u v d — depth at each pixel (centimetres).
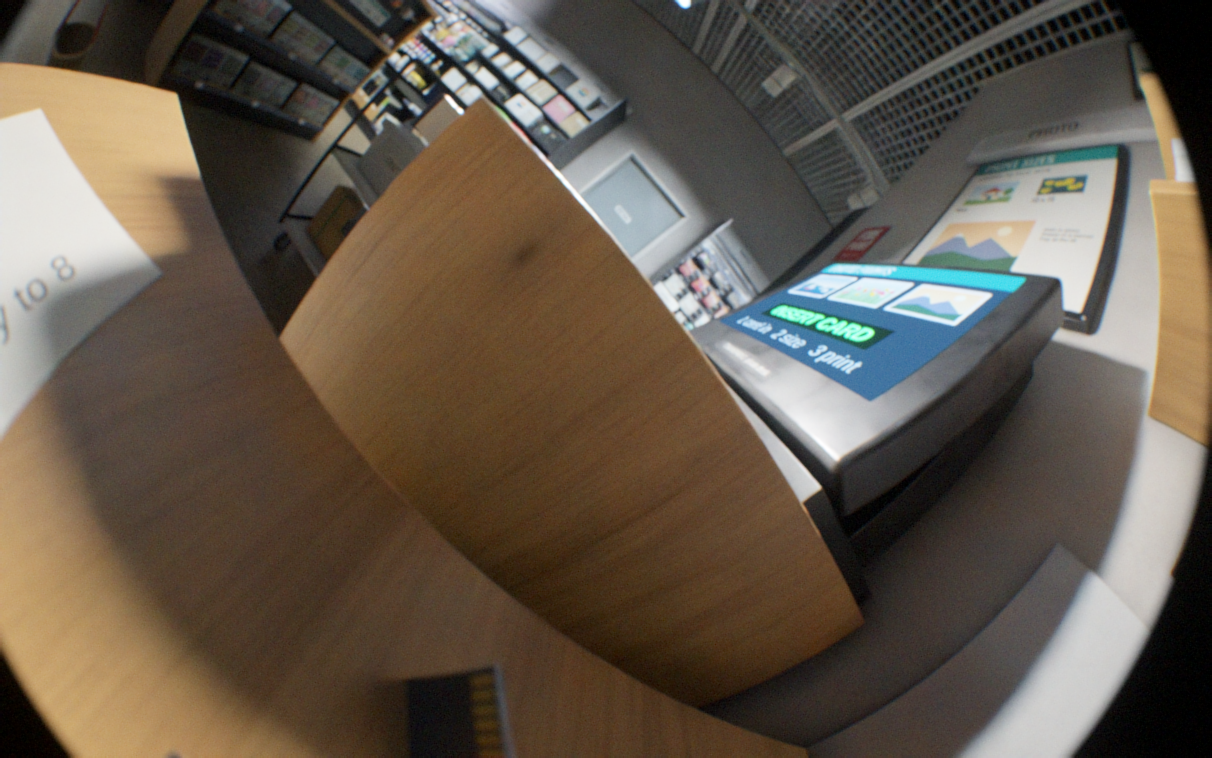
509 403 18.6
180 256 6.5
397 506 9.3
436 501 20.5
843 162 254.0
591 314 17.2
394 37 181.9
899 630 18.4
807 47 185.0
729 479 18.4
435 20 320.0
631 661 22.8
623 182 375.8
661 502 19.0
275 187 142.0
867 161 158.8
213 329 6.9
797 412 28.5
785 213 352.4
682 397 17.6
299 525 6.3
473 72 334.5
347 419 20.0
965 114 77.5
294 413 8.2
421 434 19.5
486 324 17.8
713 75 324.8
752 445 17.8
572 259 16.7
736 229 363.3
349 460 8.9
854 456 20.0
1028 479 15.5
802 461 26.5
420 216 16.9
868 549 25.4
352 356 19.0
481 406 18.8
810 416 26.9
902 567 23.7
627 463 18.7
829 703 17.4
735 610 20.7
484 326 17.8
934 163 80.2
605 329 17.3
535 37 325.8
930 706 9.0
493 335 17.9
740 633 21.3
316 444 8.3
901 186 92.5
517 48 309.1
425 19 179.0
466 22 325.7
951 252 47.4
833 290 50.5
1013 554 12.6
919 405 19.1
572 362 17.8
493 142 15.8
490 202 16.5
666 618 21.2
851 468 19.9
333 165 217.8
